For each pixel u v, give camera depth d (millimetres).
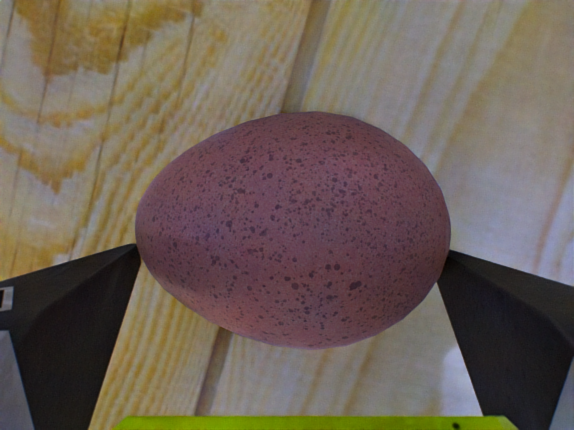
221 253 97
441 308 157
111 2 141
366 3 143
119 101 145
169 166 114
